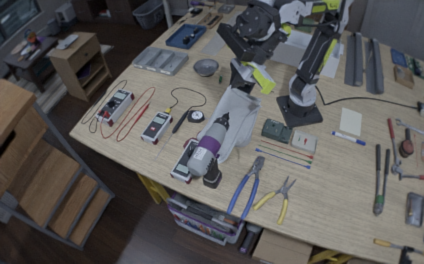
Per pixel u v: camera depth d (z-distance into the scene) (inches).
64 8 126.06
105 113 34.48
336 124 33.26
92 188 53.73
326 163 29.74
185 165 29.85
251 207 27.32
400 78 36.89
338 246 23.29
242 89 37.64
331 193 27.25
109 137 34.83
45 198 42.78
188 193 28.92
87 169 50.45
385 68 40.54
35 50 86.43
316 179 28.59
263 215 26.62
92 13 125.09
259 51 20.88
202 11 56.34
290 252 47.00
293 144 31.14
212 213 57.90
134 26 119.12
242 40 19.62
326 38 25.55
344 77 39.14
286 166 30.06
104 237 55.88
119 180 65.87
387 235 22.82
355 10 79.20
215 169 26.71
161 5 110.63
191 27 50.99
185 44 46.79
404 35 74.85
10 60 88.55
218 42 47.01
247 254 52.12
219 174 28.70
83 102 86.70
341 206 26.09
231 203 27.26
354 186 27.37
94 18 128.28
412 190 25.56
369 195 26.34
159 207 60.61
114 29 120.42
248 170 30.18
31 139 34.12
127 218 59.04
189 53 45.43
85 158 71.05
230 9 55.82
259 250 48.04
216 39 47.74
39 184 44.87
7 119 29.54
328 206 26.33
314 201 26.94
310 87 29.40
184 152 30.97
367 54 43.13
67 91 92.25
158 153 32.12
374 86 37.42
